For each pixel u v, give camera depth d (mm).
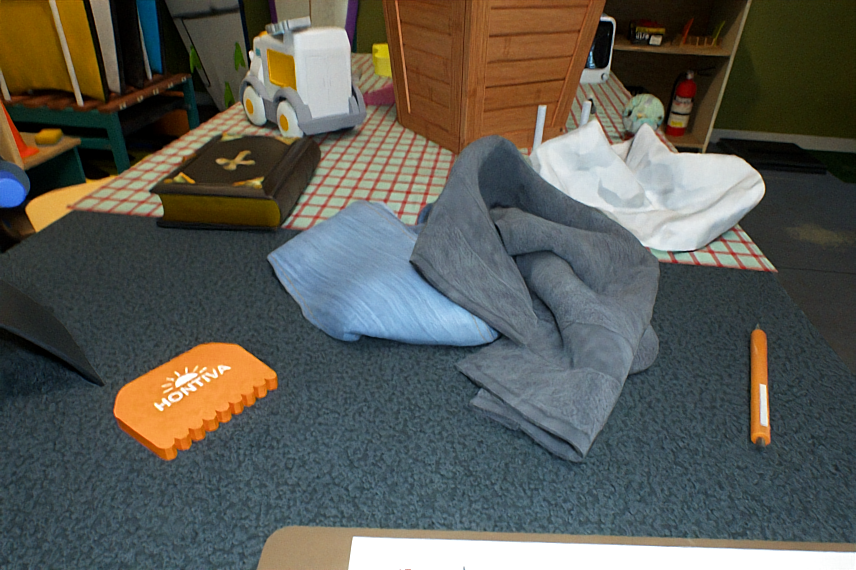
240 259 502
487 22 652
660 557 269
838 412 365
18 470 300
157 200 599
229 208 534
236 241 530
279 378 371
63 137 2194
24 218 2170
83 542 267
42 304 430
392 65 832
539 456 324
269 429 332
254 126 839
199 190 525
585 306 356
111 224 549
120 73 2366
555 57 746
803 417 360
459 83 702
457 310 385
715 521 292
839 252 2345
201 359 370
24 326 322
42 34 2153
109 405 343
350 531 274
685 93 3142
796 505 302
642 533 284
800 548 277
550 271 401
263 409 346
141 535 271
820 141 3542
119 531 273
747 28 3278
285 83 758
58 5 2078
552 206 475
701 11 3233
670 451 331
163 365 363
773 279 511
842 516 297
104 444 318
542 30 707
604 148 596
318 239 487
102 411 339
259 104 808
